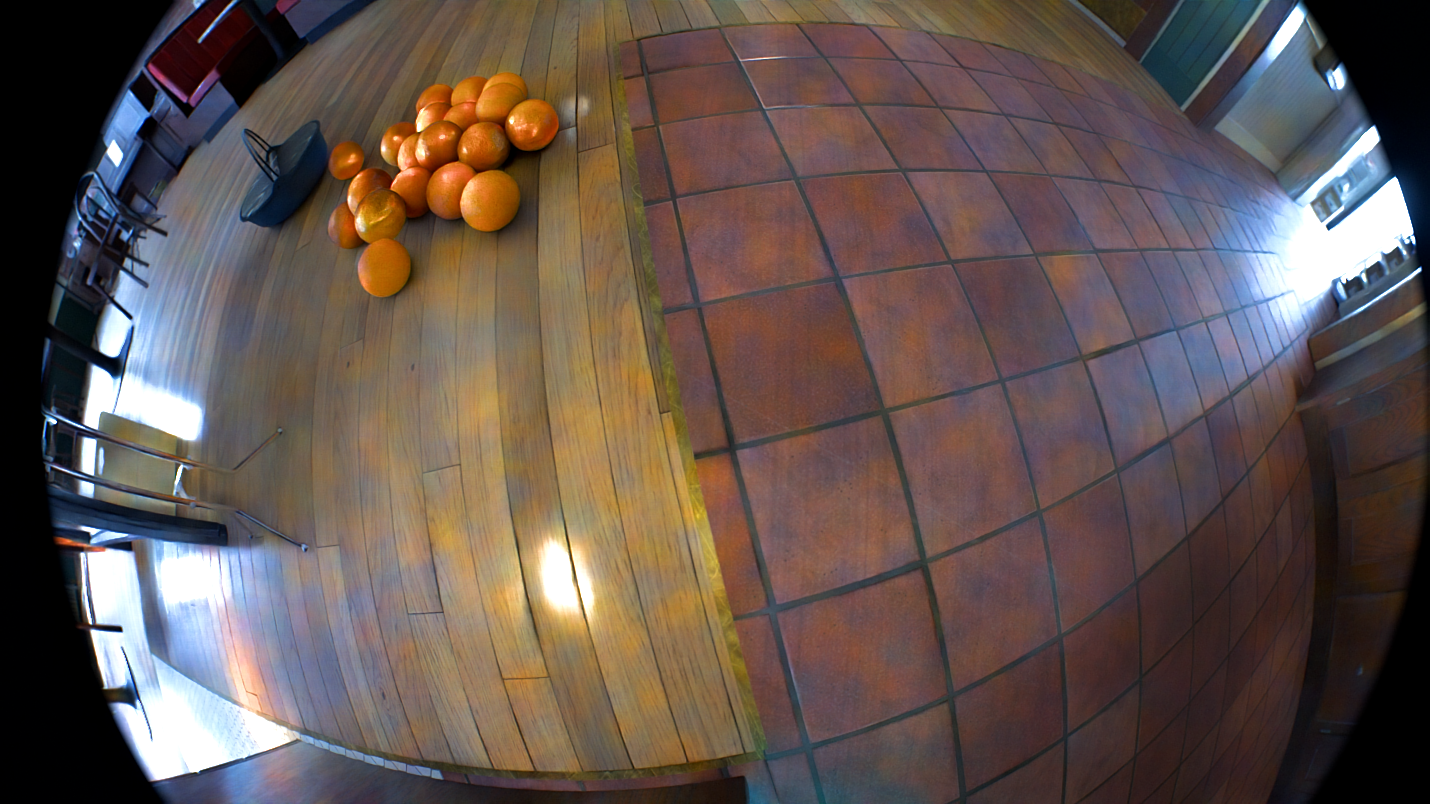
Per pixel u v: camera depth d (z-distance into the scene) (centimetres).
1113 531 38.5
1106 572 37.3
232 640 29.4
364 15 90.5
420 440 40.3
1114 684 33.2
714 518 39.0
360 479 38.7
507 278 45.2
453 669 33.9
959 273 46.5
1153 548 37.7
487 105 43.3
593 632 36.0
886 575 38.0
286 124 64.5
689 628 36.4
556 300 44.4
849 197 48.8
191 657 24.8
